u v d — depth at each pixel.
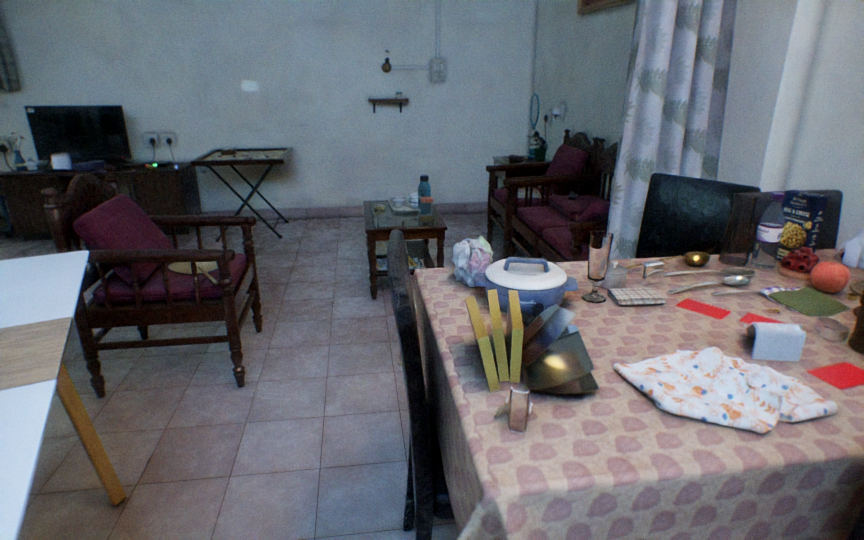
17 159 4.227
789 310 1.274
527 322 1.114
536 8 4.699
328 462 1.880
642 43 2.049
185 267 2.391
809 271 1.457
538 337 1.019
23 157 4.520
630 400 0.922
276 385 2.345
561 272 1.269
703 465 0.767
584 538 0.764
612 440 0.821
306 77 4.626
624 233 2.269
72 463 1.864
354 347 2.676
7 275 1.437
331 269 3.737
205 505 1.686
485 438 0.827
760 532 0.822
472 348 1.099
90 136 4.381
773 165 2.033
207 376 2.411
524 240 4.394
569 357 0.977
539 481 0.738
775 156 2.021
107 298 2.106
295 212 5.008
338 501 1.707
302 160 4.863
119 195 2.400
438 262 3.212
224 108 4.616
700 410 0.862
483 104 4.922
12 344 1.070
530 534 0.737
